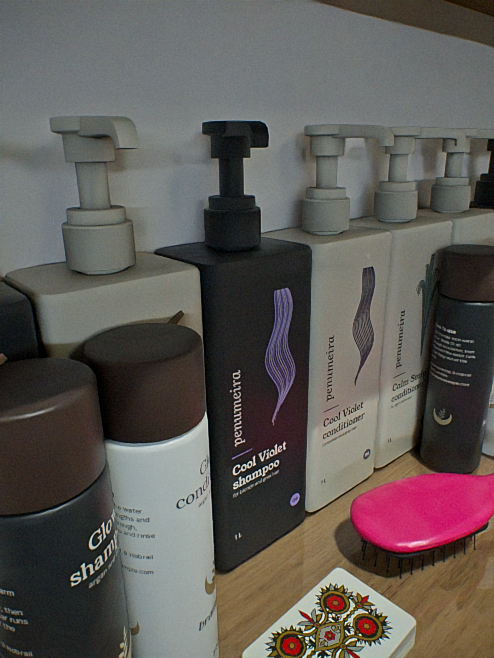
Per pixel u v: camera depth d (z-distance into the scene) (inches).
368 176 17.56
